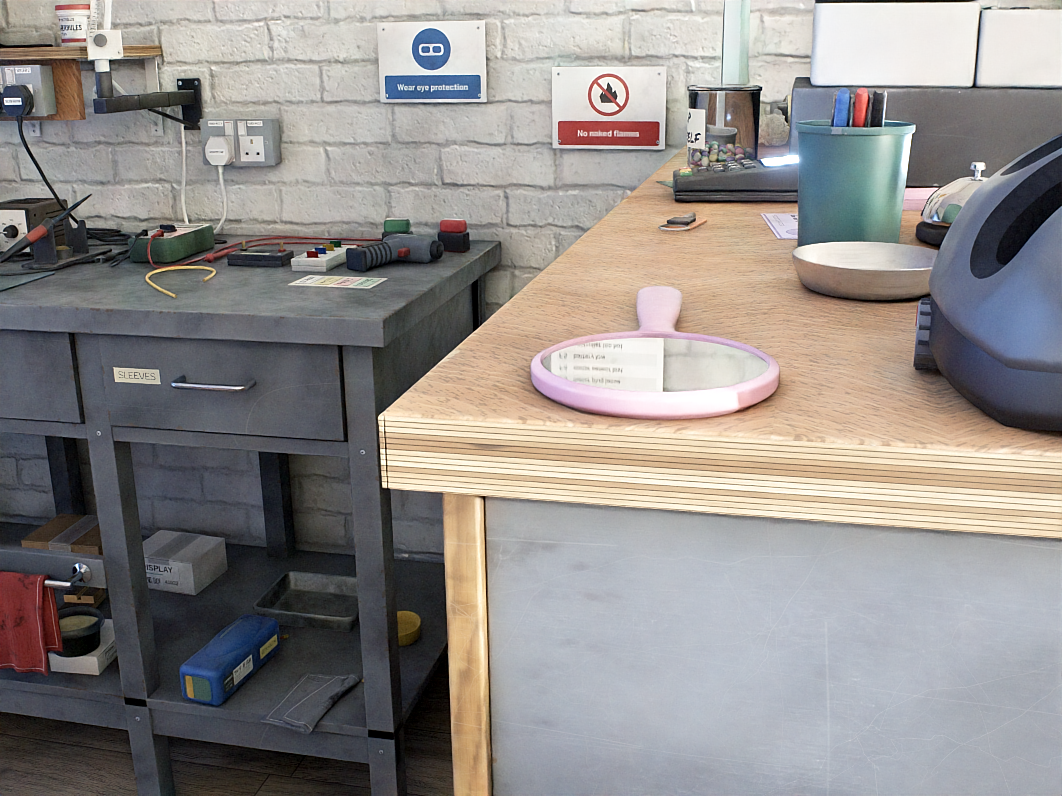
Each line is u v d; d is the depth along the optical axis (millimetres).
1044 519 450
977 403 485
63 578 1827
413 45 2052
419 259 1915
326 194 2191
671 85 1989
